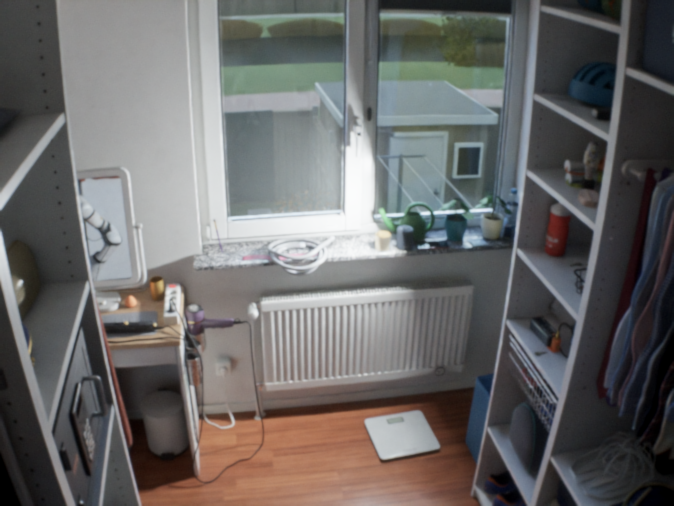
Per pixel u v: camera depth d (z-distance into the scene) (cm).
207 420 329.8
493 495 270.0
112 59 251.4
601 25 157.2
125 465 155.5
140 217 283.7
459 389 353.6
